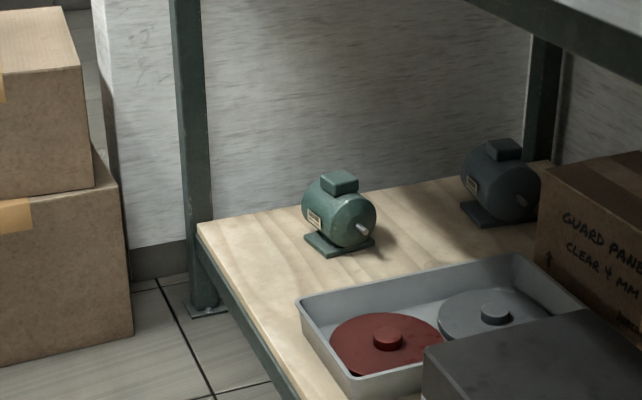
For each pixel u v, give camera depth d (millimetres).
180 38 1488
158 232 1784
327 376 1250
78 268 1558
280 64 1731
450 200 1689
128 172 1714
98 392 1516
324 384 1235
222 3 1647
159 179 1741
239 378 1543
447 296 1406
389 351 1268
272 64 1726
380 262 1504
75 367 1575
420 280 1380
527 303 1365
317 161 1840
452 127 1916
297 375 1253
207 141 1575
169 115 1697
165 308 1726
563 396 967
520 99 1946
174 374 1554
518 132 1978
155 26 1623
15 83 1416
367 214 1501
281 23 1699
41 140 1463
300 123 1794
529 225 1603
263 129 1772
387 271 1480
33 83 1423
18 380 1547
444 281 1396
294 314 1379
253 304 1404
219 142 1752
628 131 1666
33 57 1466
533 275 1390
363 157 1872
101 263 1570
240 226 1617
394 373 1175
